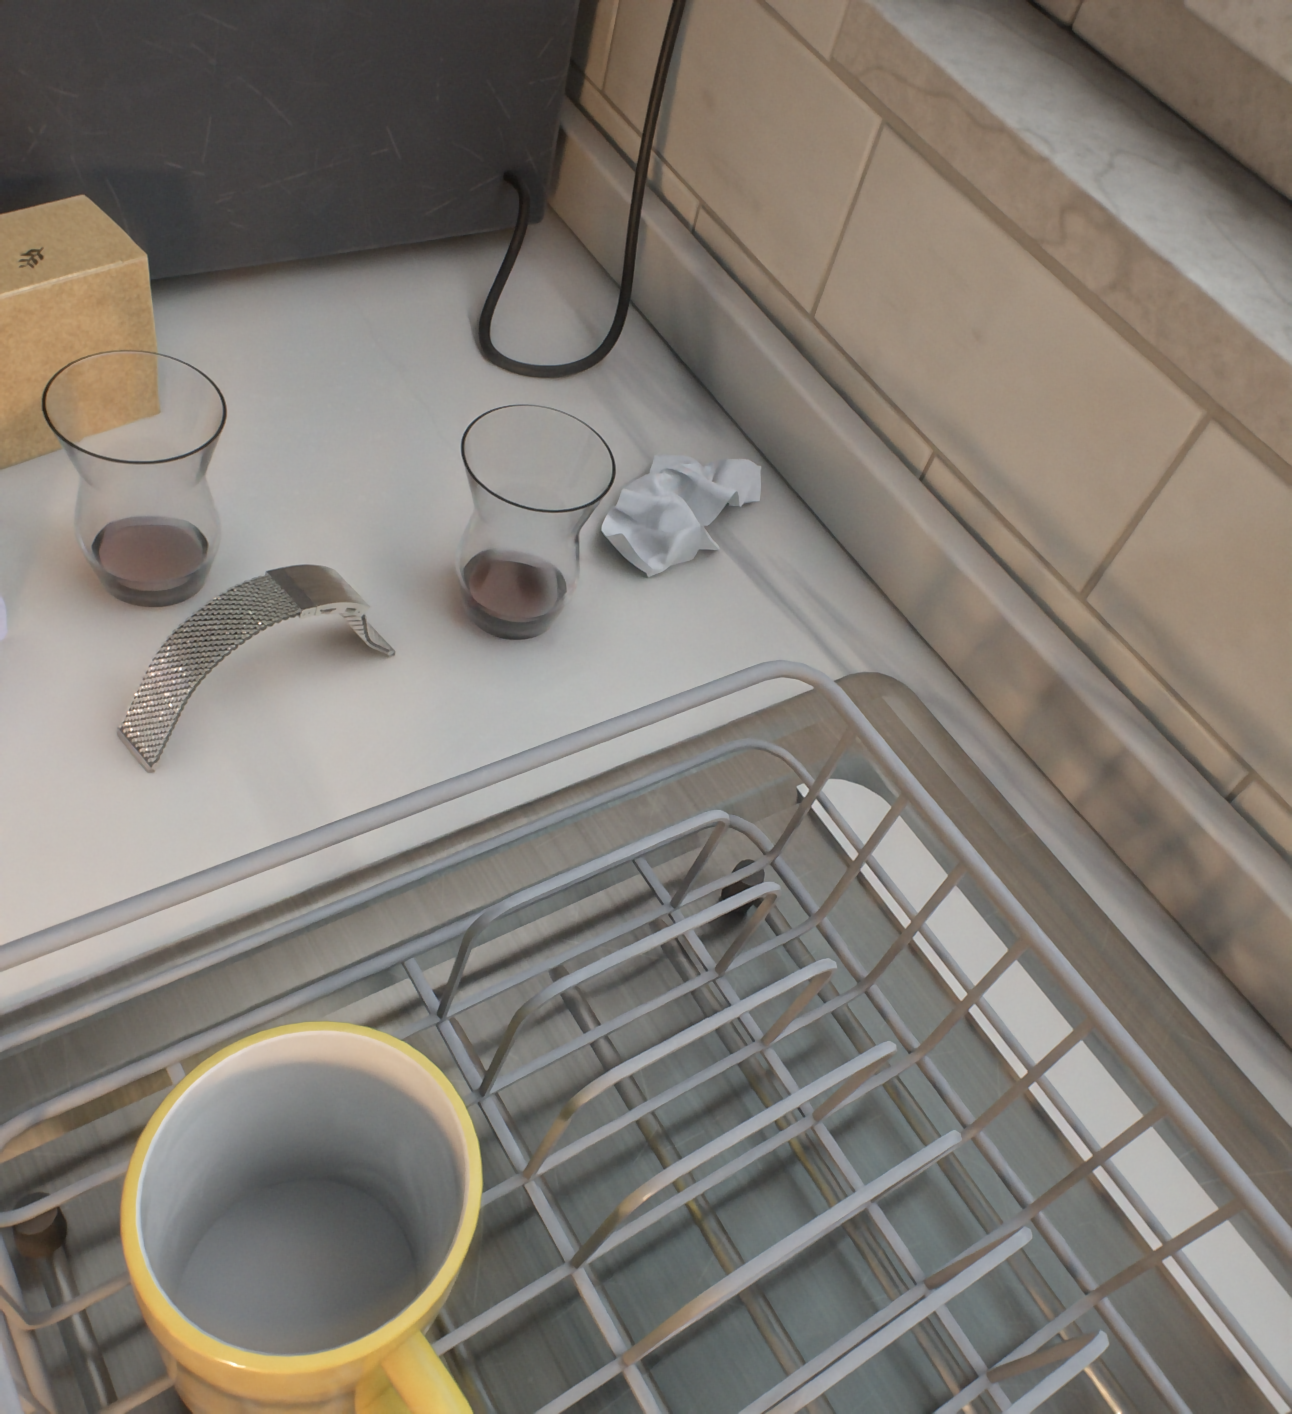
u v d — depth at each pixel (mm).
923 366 627
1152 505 548
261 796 515
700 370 729
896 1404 436
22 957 348
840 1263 459
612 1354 407
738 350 696
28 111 569
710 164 708
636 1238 449
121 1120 437
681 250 717
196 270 665
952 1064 515
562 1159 434
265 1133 375
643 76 732
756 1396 428
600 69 761
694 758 488
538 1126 464
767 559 660
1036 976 542
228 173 636
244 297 692
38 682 525
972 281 588
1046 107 564
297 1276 389
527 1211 447
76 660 535
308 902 488
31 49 553
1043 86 576
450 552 616
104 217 574
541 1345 423
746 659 616
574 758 559
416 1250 393
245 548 590
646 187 746
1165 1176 502
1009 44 594
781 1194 469
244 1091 351
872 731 458
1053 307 558
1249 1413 461
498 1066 418
